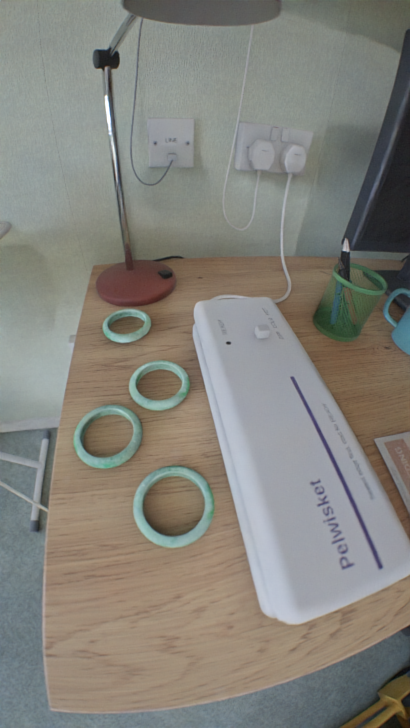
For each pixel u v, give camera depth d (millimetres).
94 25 254
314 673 516
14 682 436
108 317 380
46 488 863
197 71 336
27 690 428
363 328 414
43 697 424
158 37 287
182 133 401
